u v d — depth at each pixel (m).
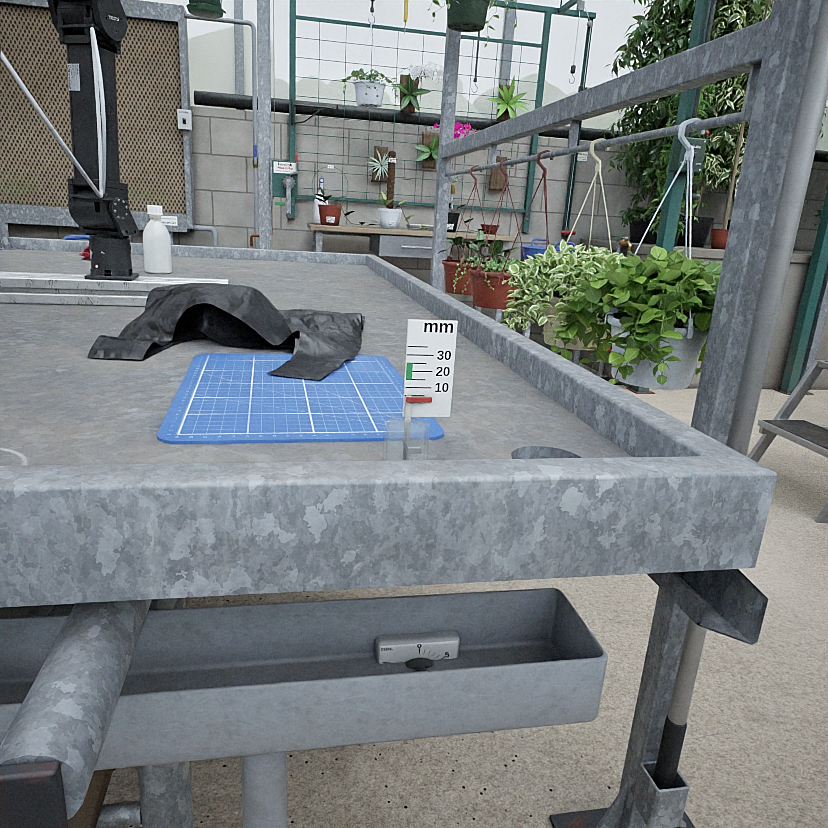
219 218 3.894
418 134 3.924
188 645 0.529
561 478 0.367
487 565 0.375
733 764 1.135
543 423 0.571
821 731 1.224
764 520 0.402
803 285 3.766
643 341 0.827
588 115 1.110
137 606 0.394
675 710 0.852
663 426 0.469
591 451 0.507
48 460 0.427
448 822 0.994
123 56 3.471
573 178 4.196
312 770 1.071
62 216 3.611
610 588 1.664
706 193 4.413
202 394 0.585
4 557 0.321
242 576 0.348
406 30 3.744
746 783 1.098
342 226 3.577
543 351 0.715
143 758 0.441
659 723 0.896
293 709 0.452
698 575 0.479
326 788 1.039
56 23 0.937
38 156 3.538
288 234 3.994
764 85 0.680
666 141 3.708
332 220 3.589
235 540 0.341
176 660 0.531
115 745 0.434
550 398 0.653
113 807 0.640
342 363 0.728
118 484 0.322
